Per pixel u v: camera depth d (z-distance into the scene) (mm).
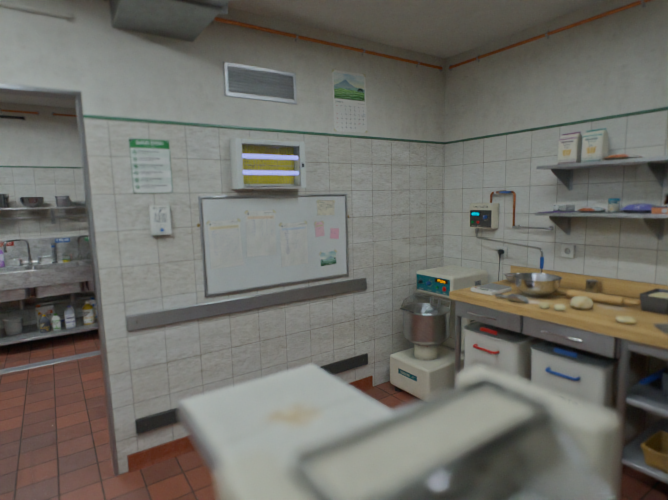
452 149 3599
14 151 4774
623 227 2583
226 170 2603
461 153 3526
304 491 650
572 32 2720
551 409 875
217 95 2529
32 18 2006
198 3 1935
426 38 3101
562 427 848
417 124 3463
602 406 2148
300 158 2759
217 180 2577
